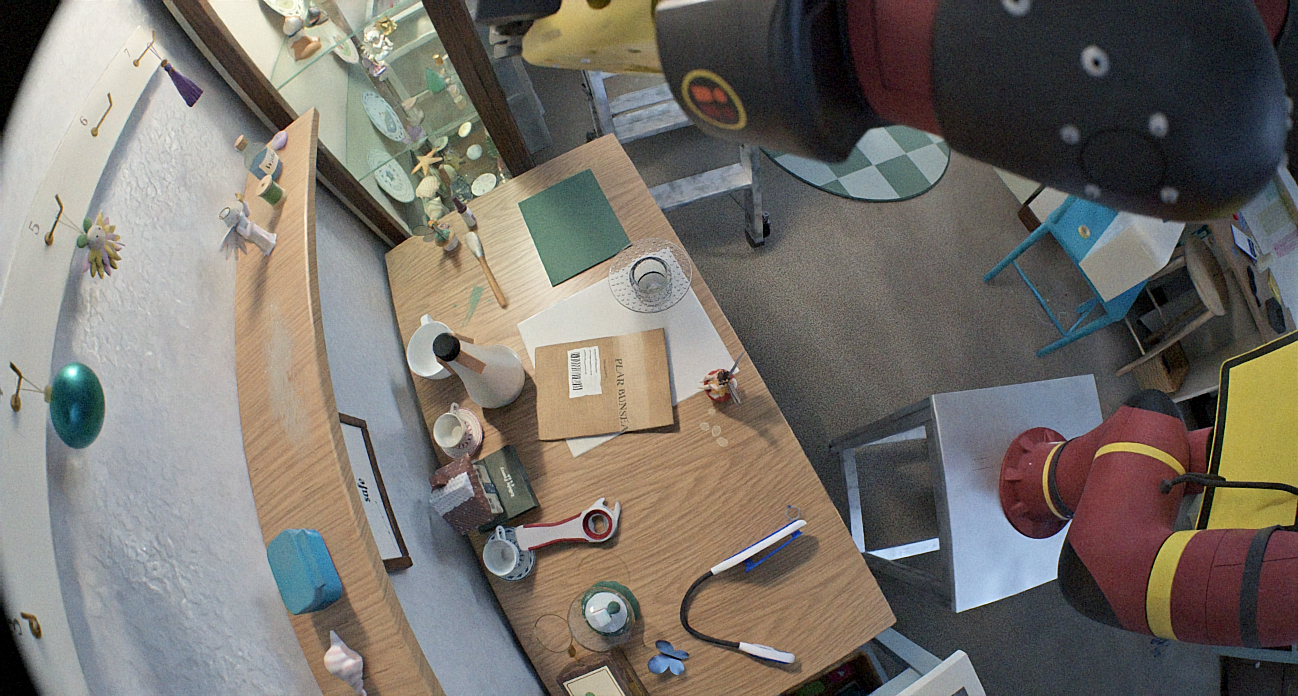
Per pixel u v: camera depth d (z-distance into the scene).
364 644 0.235
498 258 0.734
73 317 0.082
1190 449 0.343
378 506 0.437
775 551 0.582
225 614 0.169
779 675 0.570
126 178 0.136
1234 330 1.101
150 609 0.100
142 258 0.169
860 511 1.231
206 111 0.258
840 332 1.518
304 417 0.278
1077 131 0.073
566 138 1.728
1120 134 0.065
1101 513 0.361
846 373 1.481
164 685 0.078
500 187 0.775
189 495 0.183
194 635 0.129
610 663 0.513
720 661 0.576
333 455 0.272
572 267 0.726
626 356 0.685
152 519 0.135
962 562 0.659
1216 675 1.049
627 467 0.648
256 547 0.237
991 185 1.724
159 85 0.157
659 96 1.430
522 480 0.615
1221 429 0.307
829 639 0.585
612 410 0.663
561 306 0.711
